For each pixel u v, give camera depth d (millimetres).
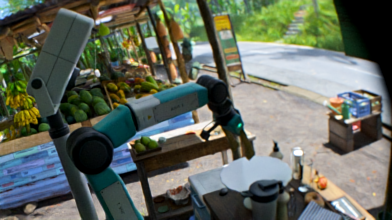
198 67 3221
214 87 703
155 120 728
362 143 2247
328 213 699
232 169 1047
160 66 12745
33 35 4566
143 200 3150
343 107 2130
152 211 2388
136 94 3883
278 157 995
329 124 2501
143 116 715
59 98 773
